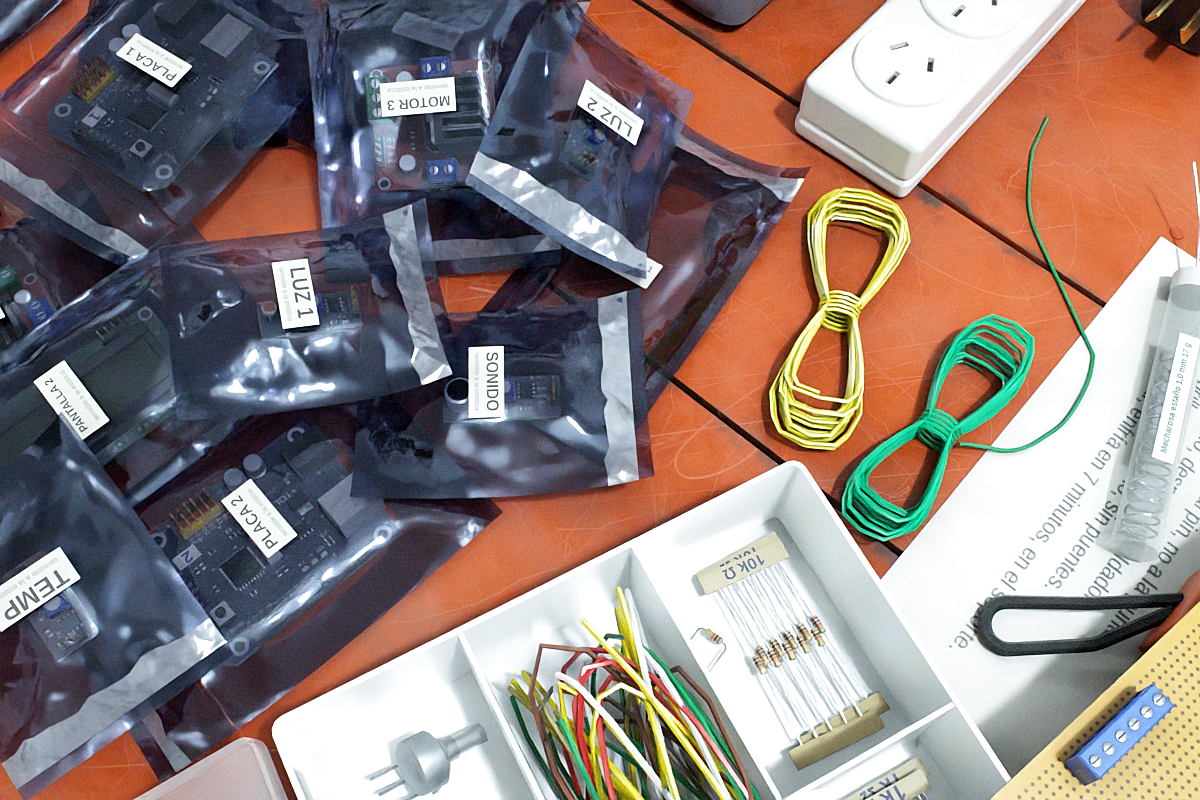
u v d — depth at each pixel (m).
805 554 0.373
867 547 0.379
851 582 0.346
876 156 0.430
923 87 0.422
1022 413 0.400
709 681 0.317
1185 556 0.377
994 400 0.389
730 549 0.376
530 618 0.343
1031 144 0.453
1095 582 0.373
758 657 0.353
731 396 0.403
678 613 0.367
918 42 0.432
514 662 0.360
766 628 0.365
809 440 0.389
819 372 0.408
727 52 0.473
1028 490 0.387
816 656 0.361
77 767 0.347
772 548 0.370
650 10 0.485
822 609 0.367
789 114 0.459
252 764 0.348
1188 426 0.398
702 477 0.390
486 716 0.353
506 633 0.343
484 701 0.355
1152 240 0.433
